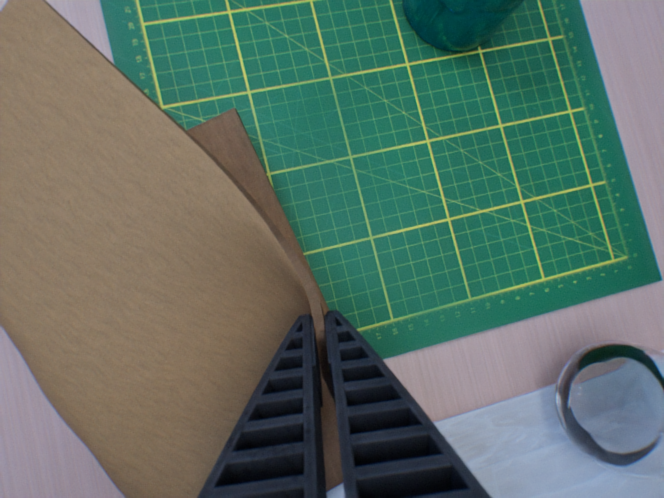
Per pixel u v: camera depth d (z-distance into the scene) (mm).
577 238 307
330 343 173
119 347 210
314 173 285
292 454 130
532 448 287
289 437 142
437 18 281
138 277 203
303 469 133
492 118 307
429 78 303
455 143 301
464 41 294
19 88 195
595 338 304
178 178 189
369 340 280
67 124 193
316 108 290
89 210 197
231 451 133
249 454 132
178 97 278
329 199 285
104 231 198
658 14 337
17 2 193
